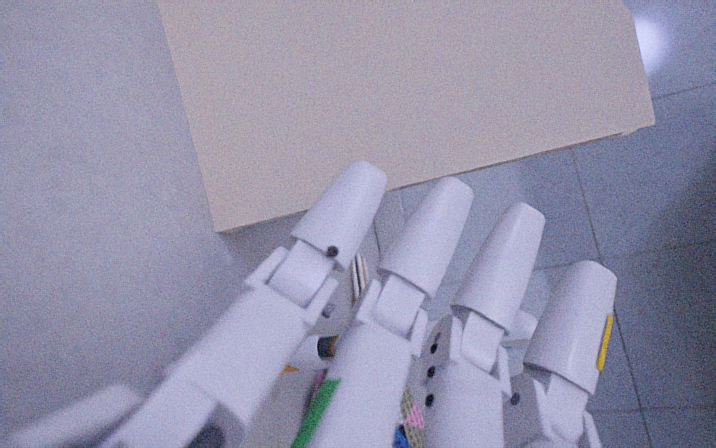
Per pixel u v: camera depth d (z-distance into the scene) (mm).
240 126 151
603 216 449
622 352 434
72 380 91
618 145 448
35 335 85
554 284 461
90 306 99
